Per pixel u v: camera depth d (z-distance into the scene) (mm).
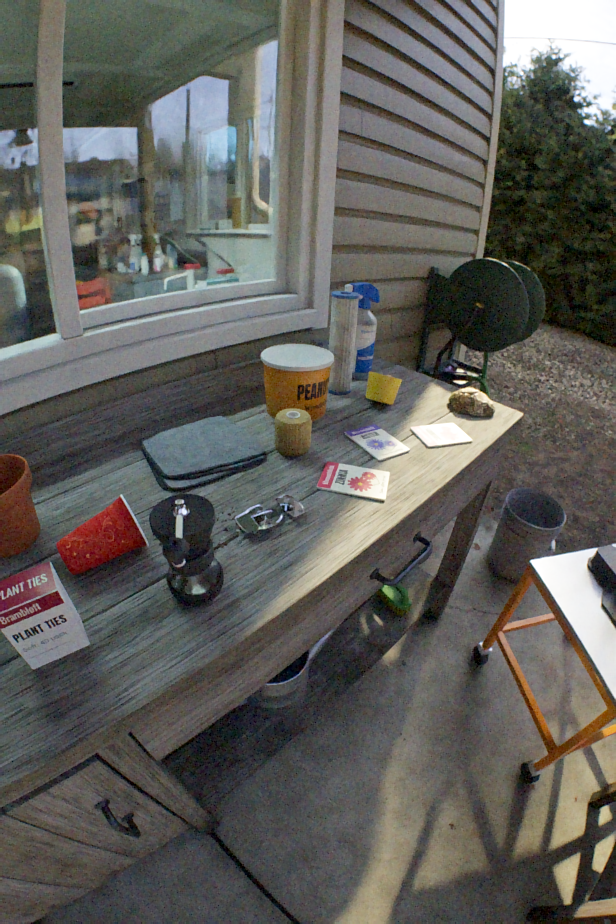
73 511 577
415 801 868
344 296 846
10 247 4011
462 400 931
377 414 899
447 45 939
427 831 792
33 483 629
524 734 1010
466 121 1190
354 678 1011
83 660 373
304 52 701
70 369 681
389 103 922
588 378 4049
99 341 730
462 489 829
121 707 336
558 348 5072
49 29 365
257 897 644
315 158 876
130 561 503
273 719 902
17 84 1727
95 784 356
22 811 281
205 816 682
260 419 855
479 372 1765
